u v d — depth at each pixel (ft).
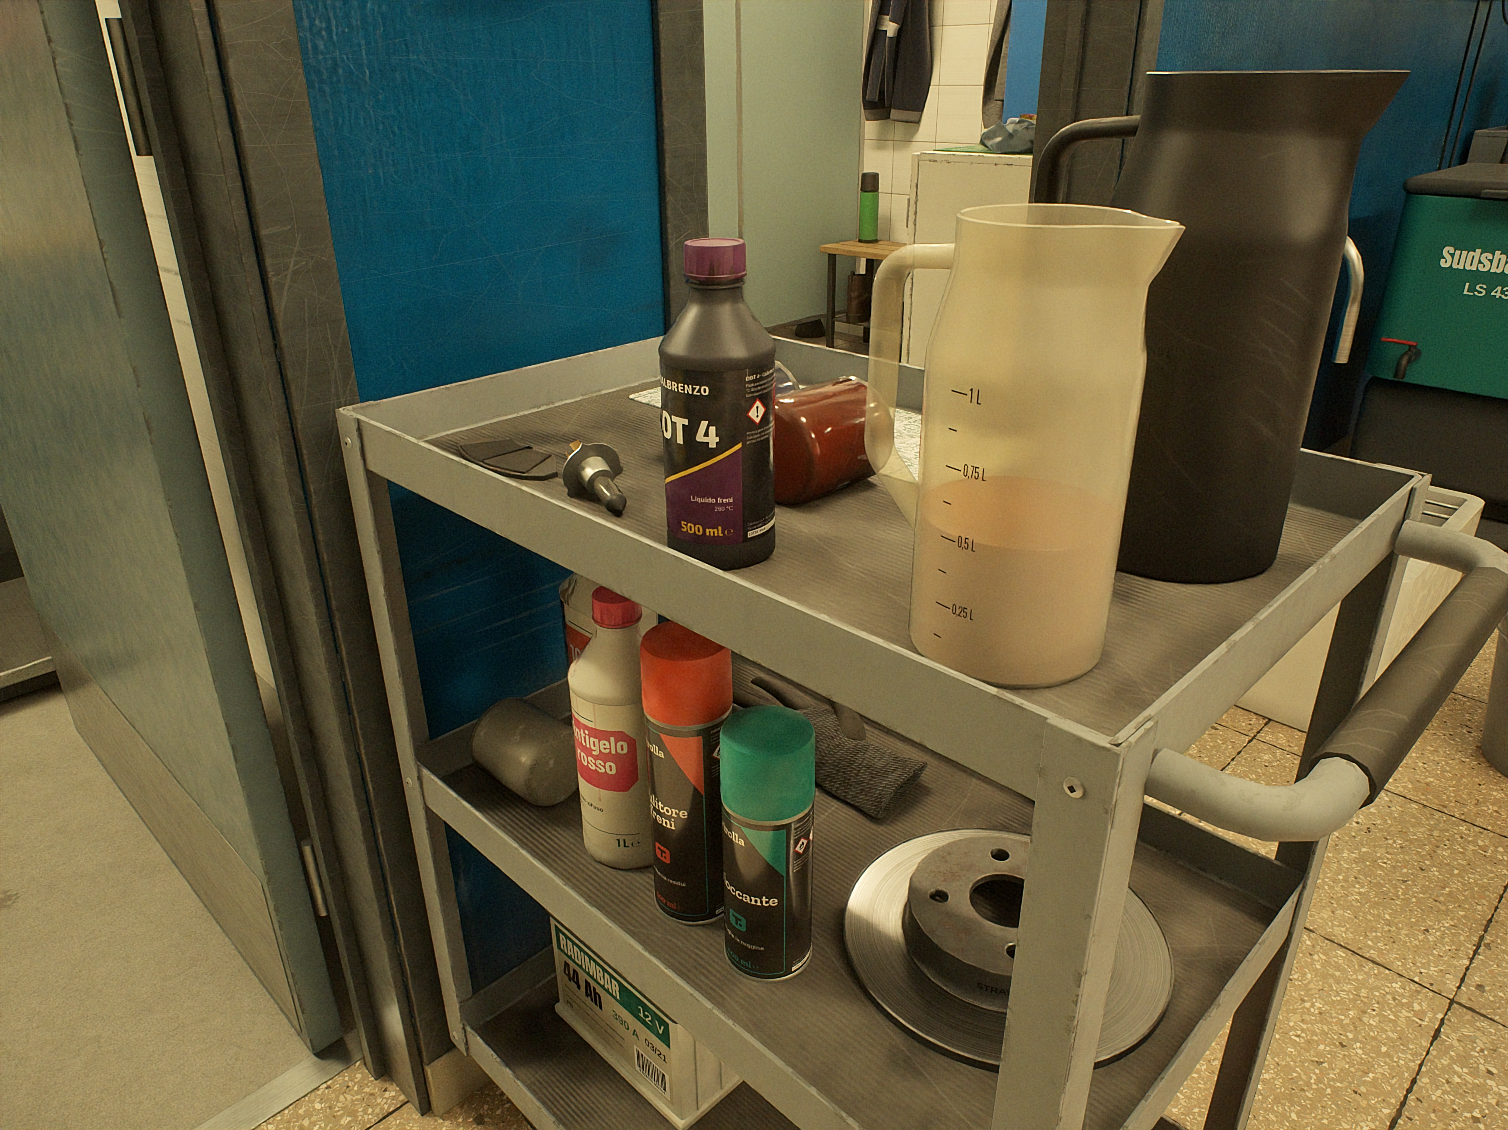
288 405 2.716
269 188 2.487
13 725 6.191
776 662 1.724
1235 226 1.711
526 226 3.052
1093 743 1.307
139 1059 4.057
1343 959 4.427
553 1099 3.383
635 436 2.833
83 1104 3.878
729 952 2.507
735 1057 2.234
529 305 3.137
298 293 2.607
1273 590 1.952
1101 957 1.476
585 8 2.979
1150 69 5.249
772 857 2.312
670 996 2.361
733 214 12.613
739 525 2.028
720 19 11.628
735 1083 3.404
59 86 2.594
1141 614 1.874
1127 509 1.976
